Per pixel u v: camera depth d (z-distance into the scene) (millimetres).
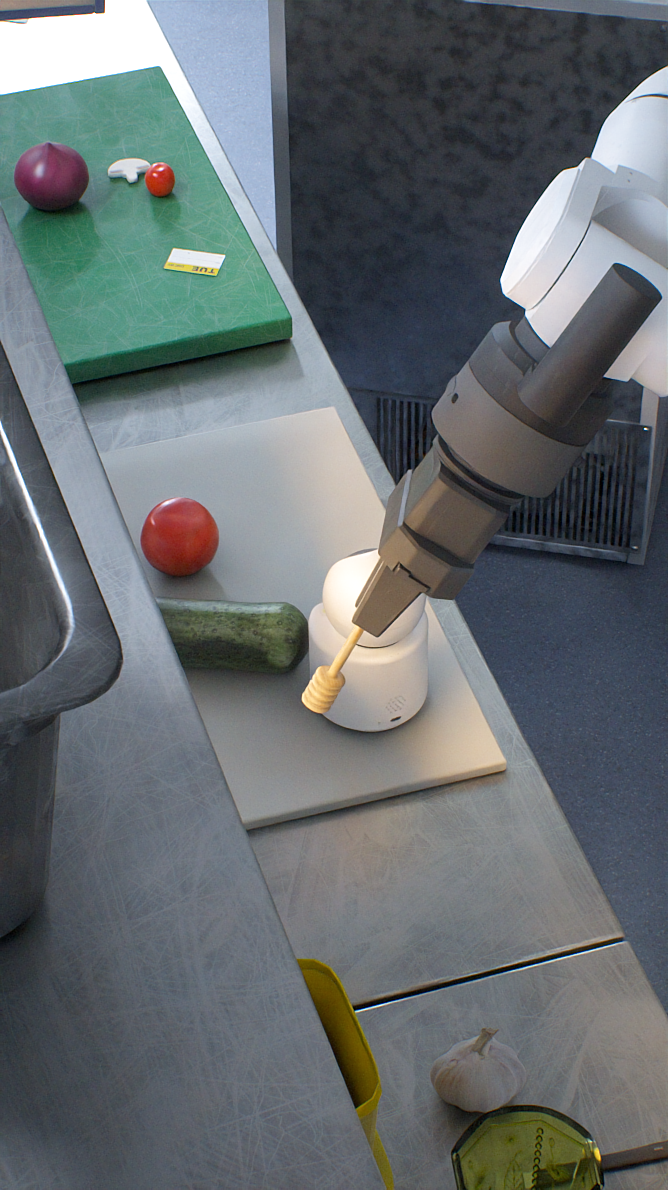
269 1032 913
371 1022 1858
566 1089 1814
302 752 2031
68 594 857
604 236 1544
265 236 2542
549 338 1548
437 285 3253
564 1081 1819
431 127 3098
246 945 941
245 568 2183
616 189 1595
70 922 950
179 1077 900
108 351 2371
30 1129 885
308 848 1976
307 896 1943
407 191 3167
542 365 1529
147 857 972
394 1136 1788
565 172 1586
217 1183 869
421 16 2999
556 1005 1867
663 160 1649
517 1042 1844
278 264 2509
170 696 1032
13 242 1252
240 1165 874
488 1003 1869
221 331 2390
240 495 2250
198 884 962
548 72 3013
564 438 1568
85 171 2512
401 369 3356
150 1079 899
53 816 987
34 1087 898
